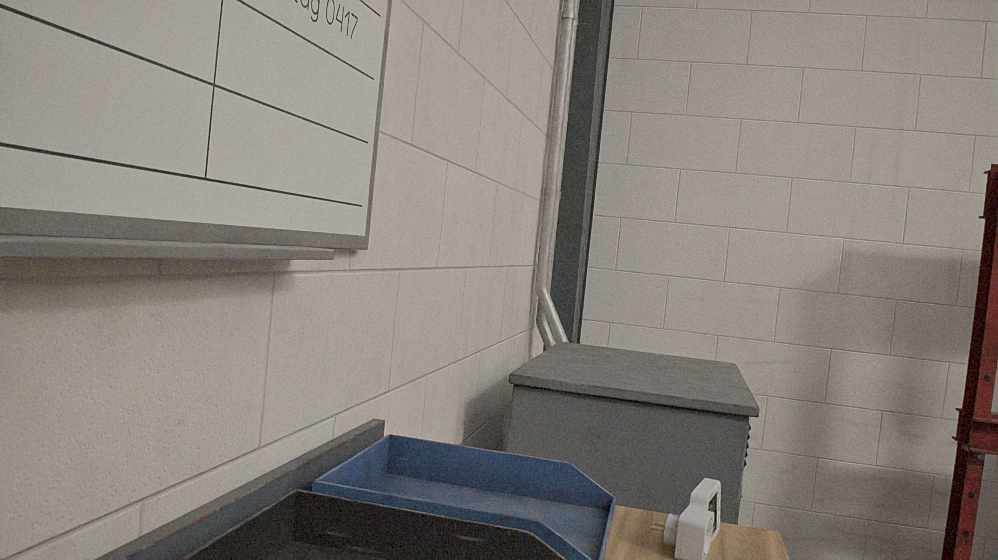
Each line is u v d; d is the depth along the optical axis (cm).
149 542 66.5
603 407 164.2
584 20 262.2
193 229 69.7
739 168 288.9
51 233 53.6
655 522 97.3
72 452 60.1
